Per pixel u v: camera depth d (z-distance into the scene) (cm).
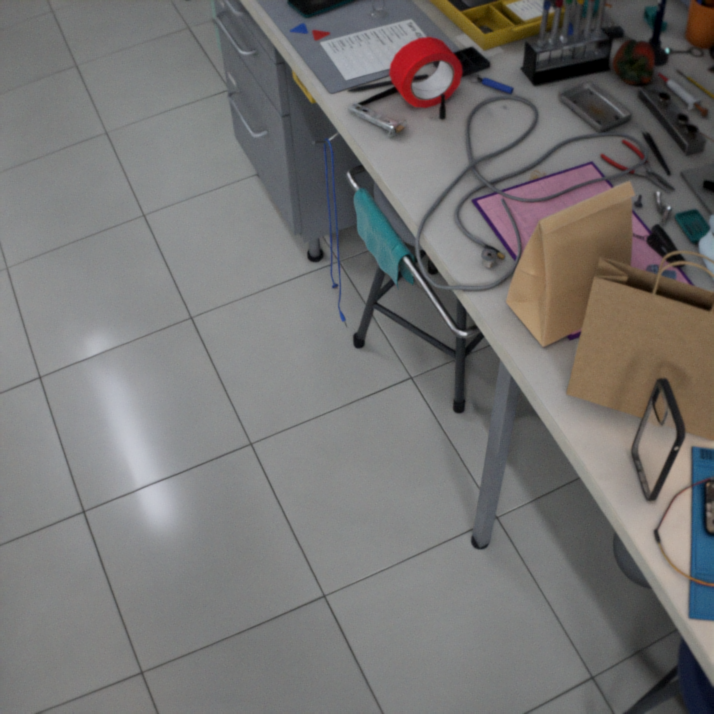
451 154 154.7
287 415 221.1
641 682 178.5
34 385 230.5
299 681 184.4
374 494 207.9
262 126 224.2
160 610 194.9
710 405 115.1
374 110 162.3
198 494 210.5
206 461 215.4
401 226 186.2
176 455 216.7
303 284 243.6
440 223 145.8
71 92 298.1
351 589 195.3
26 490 213.4
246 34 206.0
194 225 258.3
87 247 256.4
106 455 217.7
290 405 222.6
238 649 189.1
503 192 147.6
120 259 252.9
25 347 237.6
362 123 160.5
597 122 157.1
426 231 145.0
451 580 195.0
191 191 266.2
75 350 236.0
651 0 180.3
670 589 109.2
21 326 241.7
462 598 192.5
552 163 152.4
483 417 217.4
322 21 178.8
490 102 162.1
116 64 305.0
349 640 188.8
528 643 185.6
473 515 203.4
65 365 233.5
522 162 152.8
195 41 309.2
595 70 165.8
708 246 137.0
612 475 118.8
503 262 140.5
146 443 219.0
